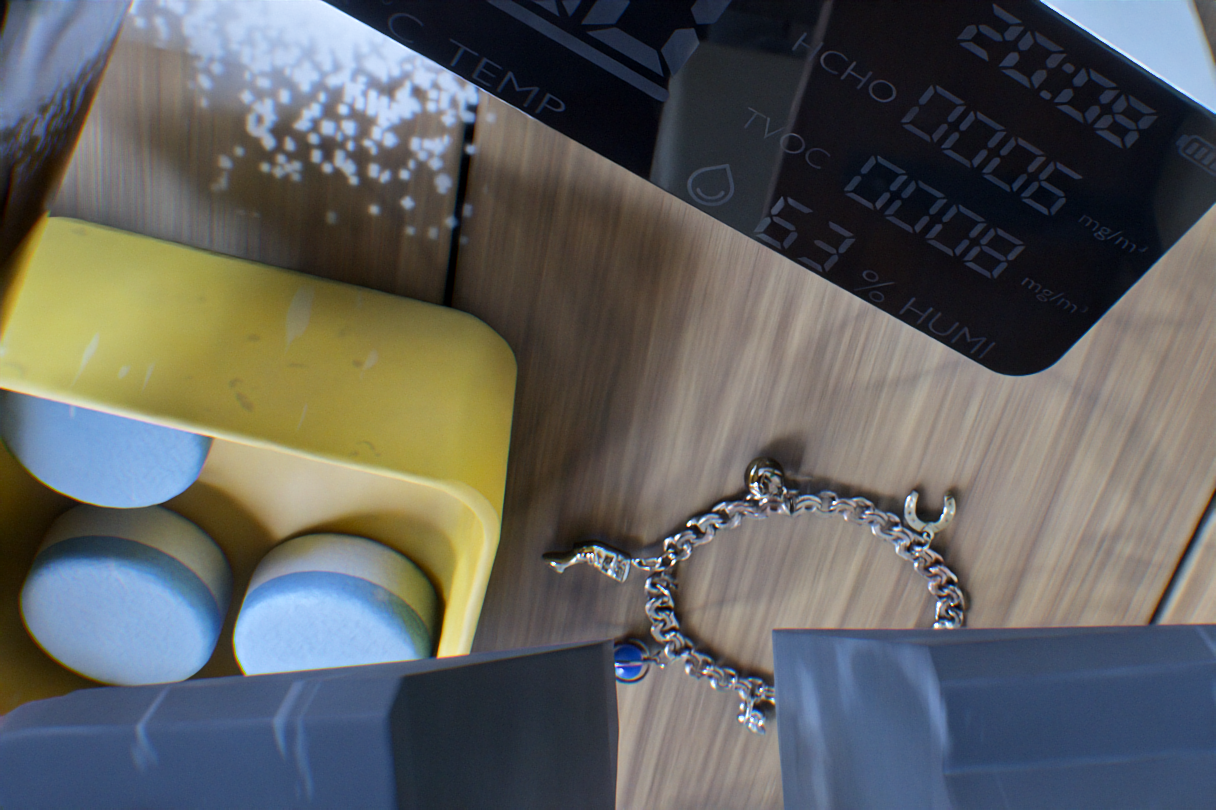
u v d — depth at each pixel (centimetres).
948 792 10.7
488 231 32.7
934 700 11.2
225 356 30.4
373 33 30.2
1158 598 38.3
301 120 31.3
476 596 31.2
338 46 30.4
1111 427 35.3
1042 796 10.6
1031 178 26.3
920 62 25.2
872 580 38.0
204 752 10.7
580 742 16.0
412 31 25.0
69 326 29.8
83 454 33.1
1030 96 25.5
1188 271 33.0
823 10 24.7
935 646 11.4
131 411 28.7
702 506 36.8
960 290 27.6
